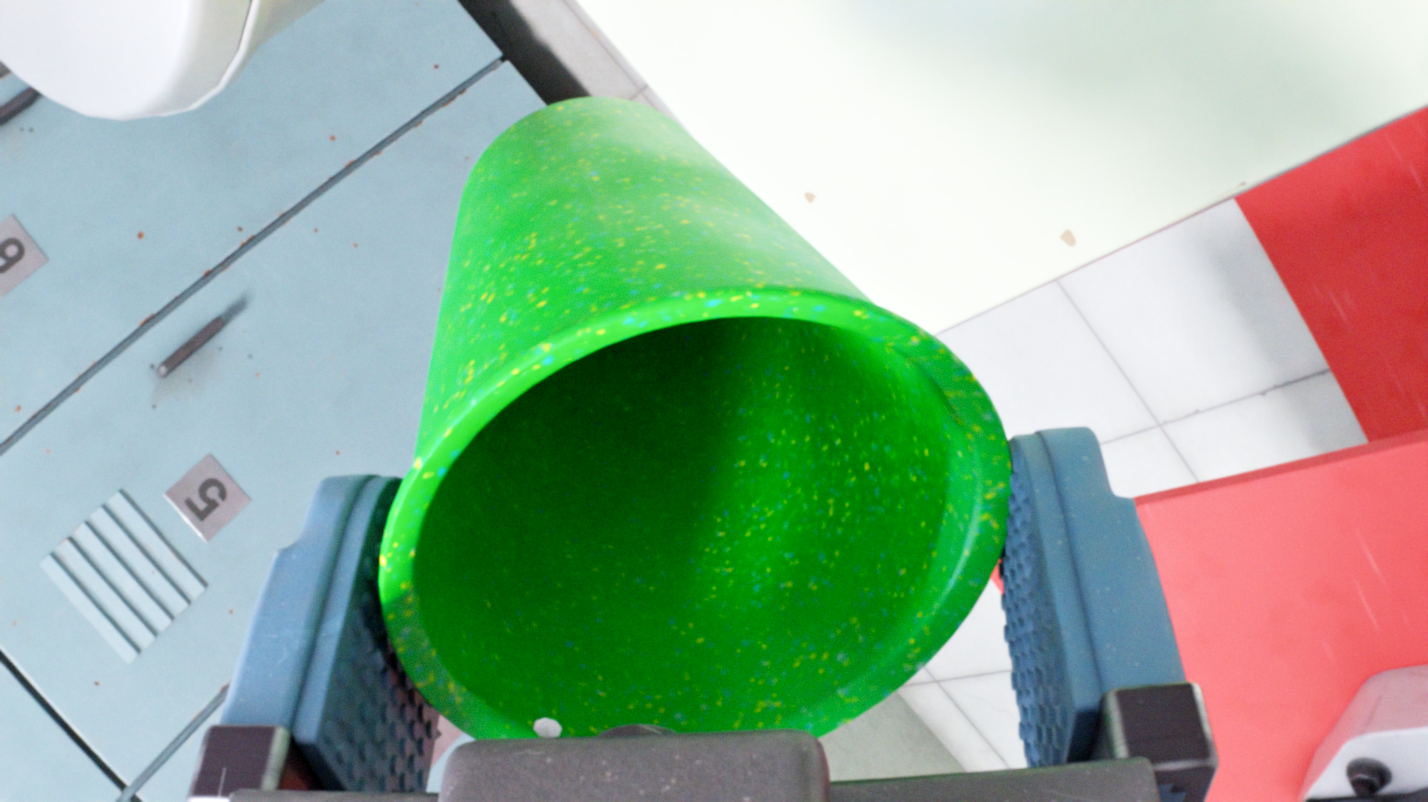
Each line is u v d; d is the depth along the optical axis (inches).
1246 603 24.48
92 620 40.65
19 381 41.12
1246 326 47.79
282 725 5.47
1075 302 52.21
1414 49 10.31
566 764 3.92
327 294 48.71
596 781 3.86
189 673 42.16
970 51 13.33
